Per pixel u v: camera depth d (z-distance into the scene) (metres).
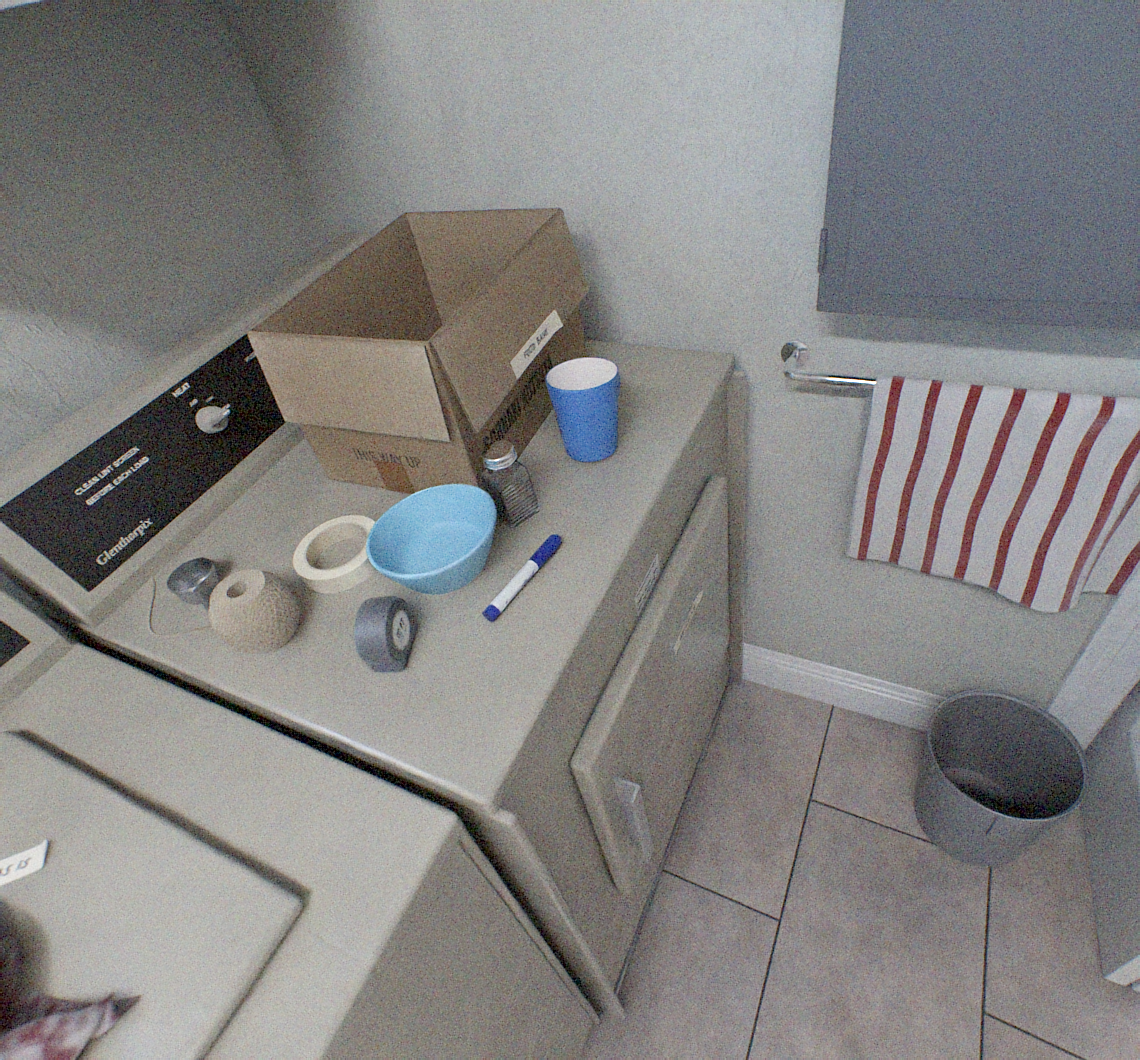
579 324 1.012
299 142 1.128
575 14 0.819
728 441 1.114
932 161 0.679
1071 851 1.282
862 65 0.652
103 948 0.531
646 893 1.263
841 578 1.289
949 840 1.269
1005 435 0.880
